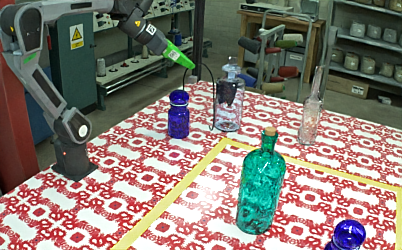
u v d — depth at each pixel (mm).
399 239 591
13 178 880
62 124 702
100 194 709
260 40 2629
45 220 612
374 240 597
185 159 859
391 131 1056
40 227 592
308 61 4059
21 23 495
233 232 630
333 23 4154
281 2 4215
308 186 772
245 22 4252
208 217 667
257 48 2396
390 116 3389
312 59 4059
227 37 4995
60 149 750
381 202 709
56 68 2594
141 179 771
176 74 4190
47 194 687
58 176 752
